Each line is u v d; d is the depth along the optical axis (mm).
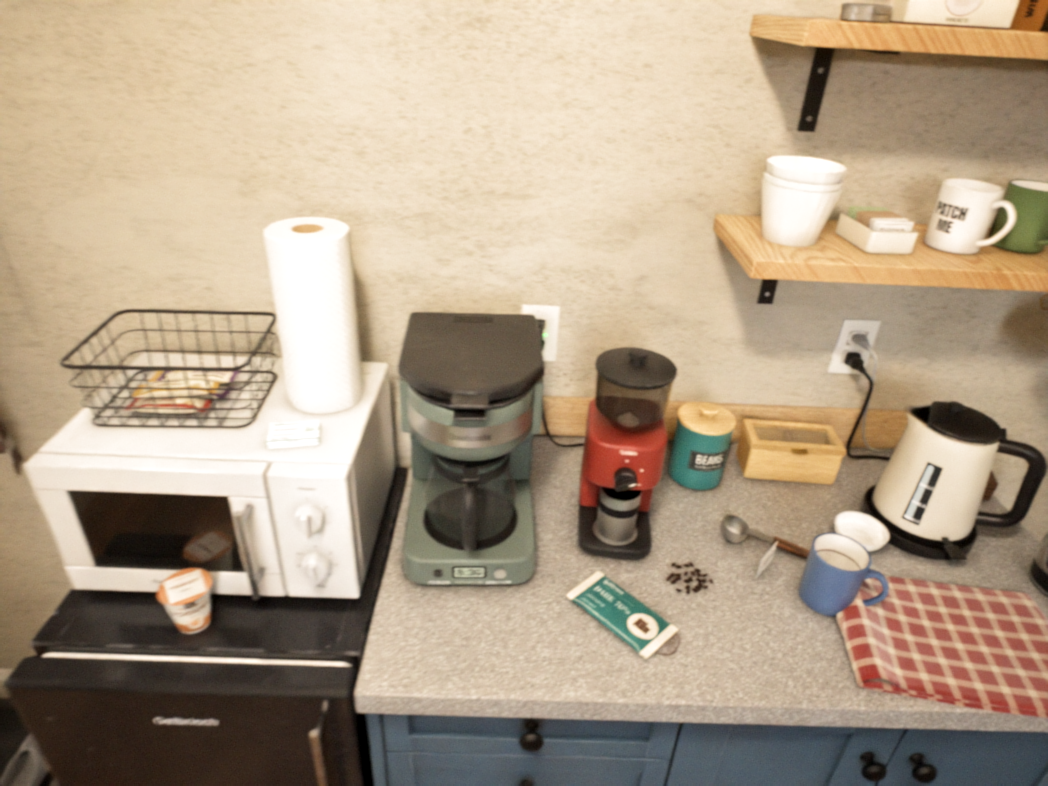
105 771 1031
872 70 1057
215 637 1005
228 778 1040
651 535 1138
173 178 1139
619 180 1141
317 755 937
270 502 975
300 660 999
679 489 1249
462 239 1192
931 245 1053
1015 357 1311
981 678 914
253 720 968
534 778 1035
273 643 1001
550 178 1140
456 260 1212
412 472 1139
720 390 1348
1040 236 1038
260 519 980
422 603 989
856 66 1054
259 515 976
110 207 1163
